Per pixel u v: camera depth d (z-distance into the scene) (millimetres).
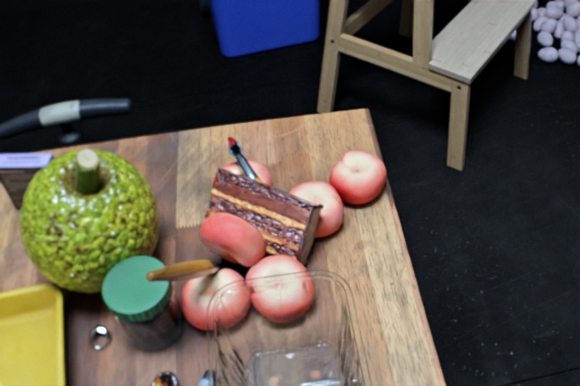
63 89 2156
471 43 1899
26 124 1057
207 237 627
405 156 2030
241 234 623
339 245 721
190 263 580
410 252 1777
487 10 2036
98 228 564
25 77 2194
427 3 1709
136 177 618
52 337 604
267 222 678
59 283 589
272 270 640
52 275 578
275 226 676
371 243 726
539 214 1905
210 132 830
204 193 758
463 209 1897
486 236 1834
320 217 702
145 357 605
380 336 646
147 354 607
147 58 2301
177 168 782
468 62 1832
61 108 1072
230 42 2253
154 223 630
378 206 764
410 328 655
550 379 1539
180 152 802
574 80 2371
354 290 682
